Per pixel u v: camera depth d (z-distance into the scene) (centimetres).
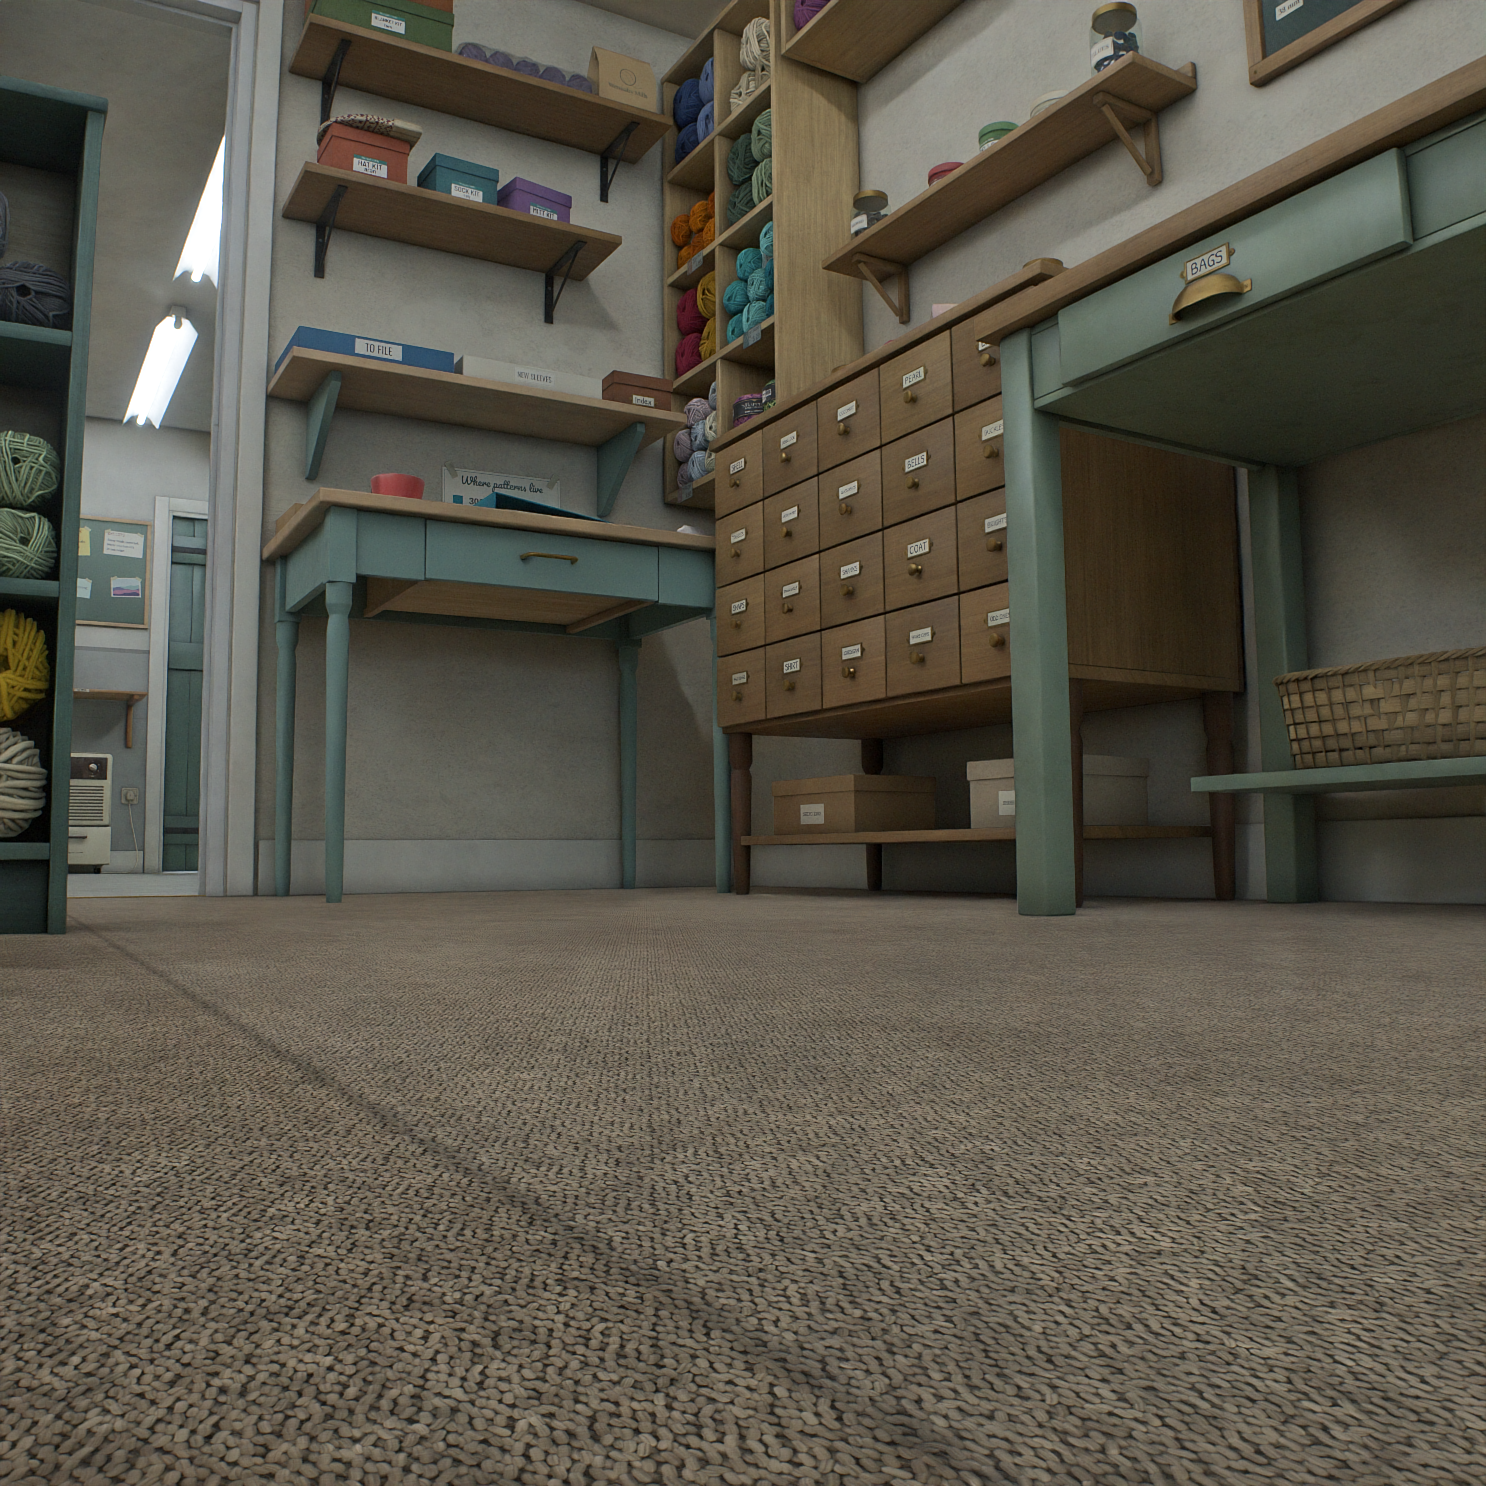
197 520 732.3
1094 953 104.0
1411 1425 17.9
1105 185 237.7
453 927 152.2
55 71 388.7
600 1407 19.3
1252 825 205.1
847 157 304.8
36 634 143.6
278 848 276.5
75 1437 18.0
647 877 326.6
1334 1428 18.0
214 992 79.6
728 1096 44.7
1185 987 77.3
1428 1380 19.5
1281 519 194.0
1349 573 192.5
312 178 276.6
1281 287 134.5
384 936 135.7
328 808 237.7
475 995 77.7
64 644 142.5
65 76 391.6
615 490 321.6
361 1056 54.0
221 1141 37.6
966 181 251.4
